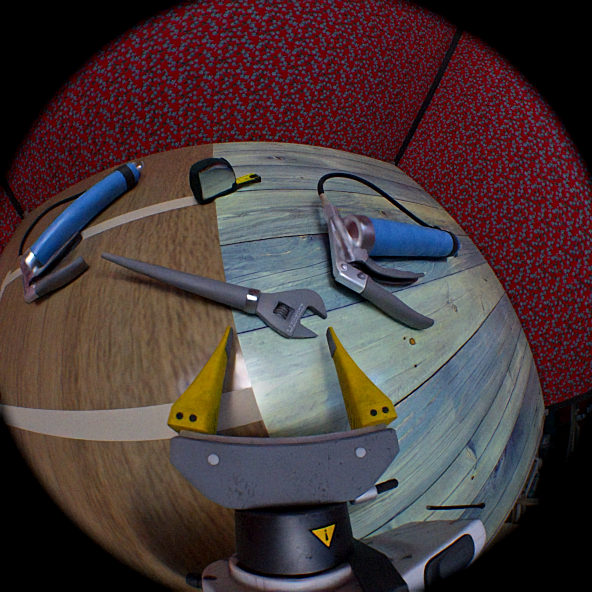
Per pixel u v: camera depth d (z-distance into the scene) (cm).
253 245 23.8
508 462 11.8
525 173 21.1
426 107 41.2
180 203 26.3
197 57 17.1
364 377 11.8
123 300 16.5
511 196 29.7
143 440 10.4
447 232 29.8
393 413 9.3
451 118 35.4
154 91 20.5
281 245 24.8
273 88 33.6
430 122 44.5
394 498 11.0
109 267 17.8
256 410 14.8
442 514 8.8
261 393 15.5
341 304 22.0
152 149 35.9
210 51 16.8
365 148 61.9
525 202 25.5
